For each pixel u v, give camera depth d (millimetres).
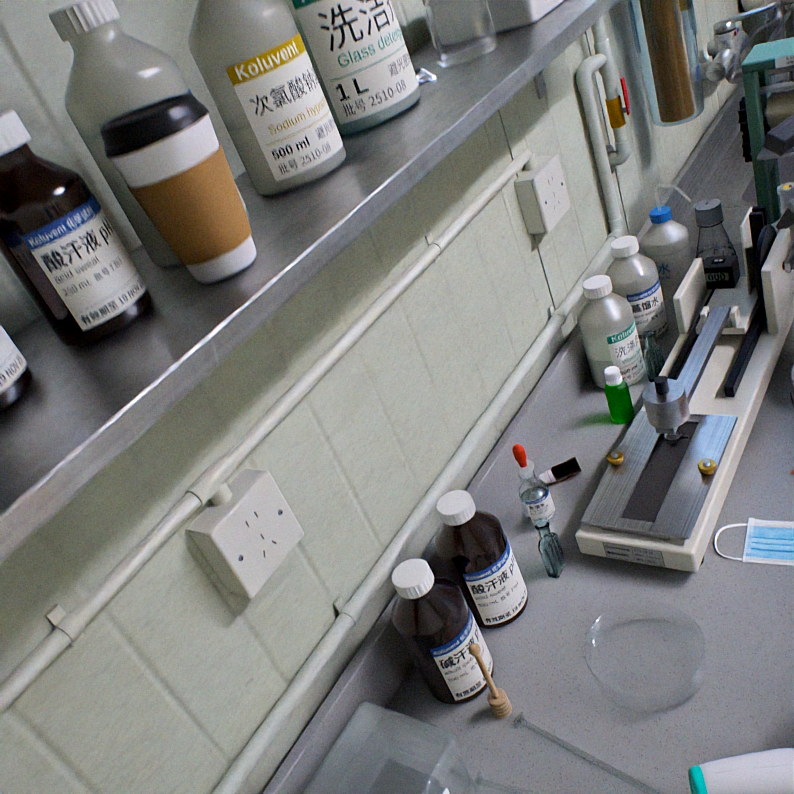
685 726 769
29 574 602
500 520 1090
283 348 799
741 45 1658
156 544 671
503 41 809
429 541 1021
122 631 670
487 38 850
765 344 1126
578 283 1289
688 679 807
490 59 763
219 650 754
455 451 1058
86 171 621
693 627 854
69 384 460
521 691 864
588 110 1284
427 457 1007
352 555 901
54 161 600
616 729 791
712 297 1214
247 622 782
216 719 756
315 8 651
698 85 1742
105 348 488
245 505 725
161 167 462
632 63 1450
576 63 1273
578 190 1304
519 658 899
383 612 953
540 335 1201
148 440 679
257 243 552
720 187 1675
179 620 716
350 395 883
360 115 697
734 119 1844
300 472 828
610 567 959
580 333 1257
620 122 1327
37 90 587
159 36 666
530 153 1138
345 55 670
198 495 702
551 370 1197
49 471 378
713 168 1741
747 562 895
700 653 826
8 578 590
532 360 1164
